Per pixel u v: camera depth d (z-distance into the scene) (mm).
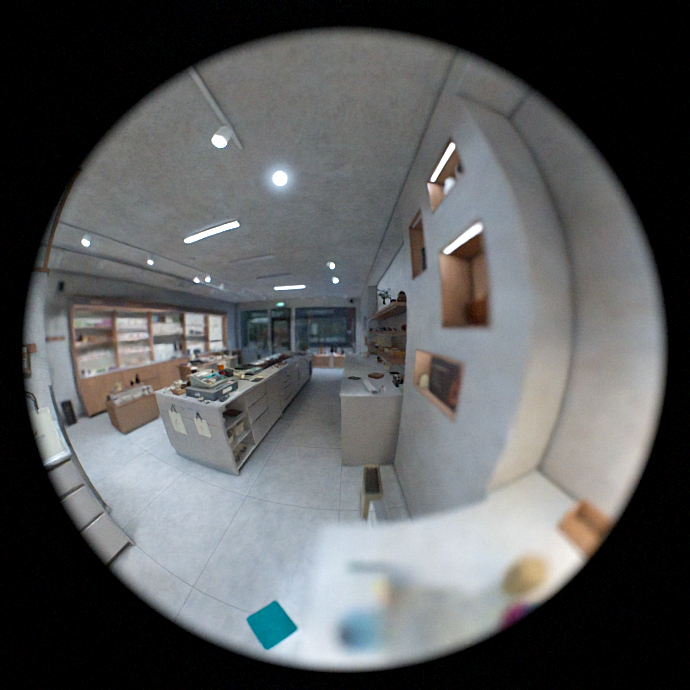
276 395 2536
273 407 2393
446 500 601
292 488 1284
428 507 745
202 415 1220
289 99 339
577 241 218
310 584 447
